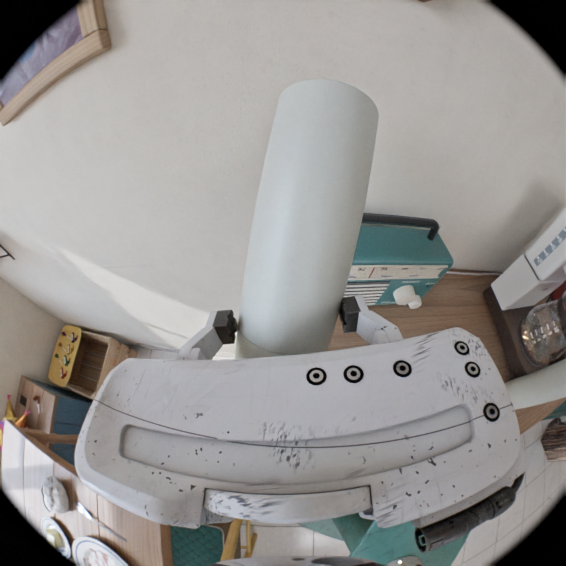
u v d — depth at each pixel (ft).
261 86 0.584
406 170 0.853
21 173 0.604
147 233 1.226
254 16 0.347
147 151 0.765
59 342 2.844
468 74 0.391
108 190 0.907
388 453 0.172
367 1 0.268
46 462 0.778
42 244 1.190
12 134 0.381
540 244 0.732
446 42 0.316
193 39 0.393
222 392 0.257
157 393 0.258
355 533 1.170
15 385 1.679
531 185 0.701
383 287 1.052
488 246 1.223
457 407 0.188
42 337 2.594
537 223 0.919
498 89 0.380
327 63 0.499
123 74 0.435
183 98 0.590
